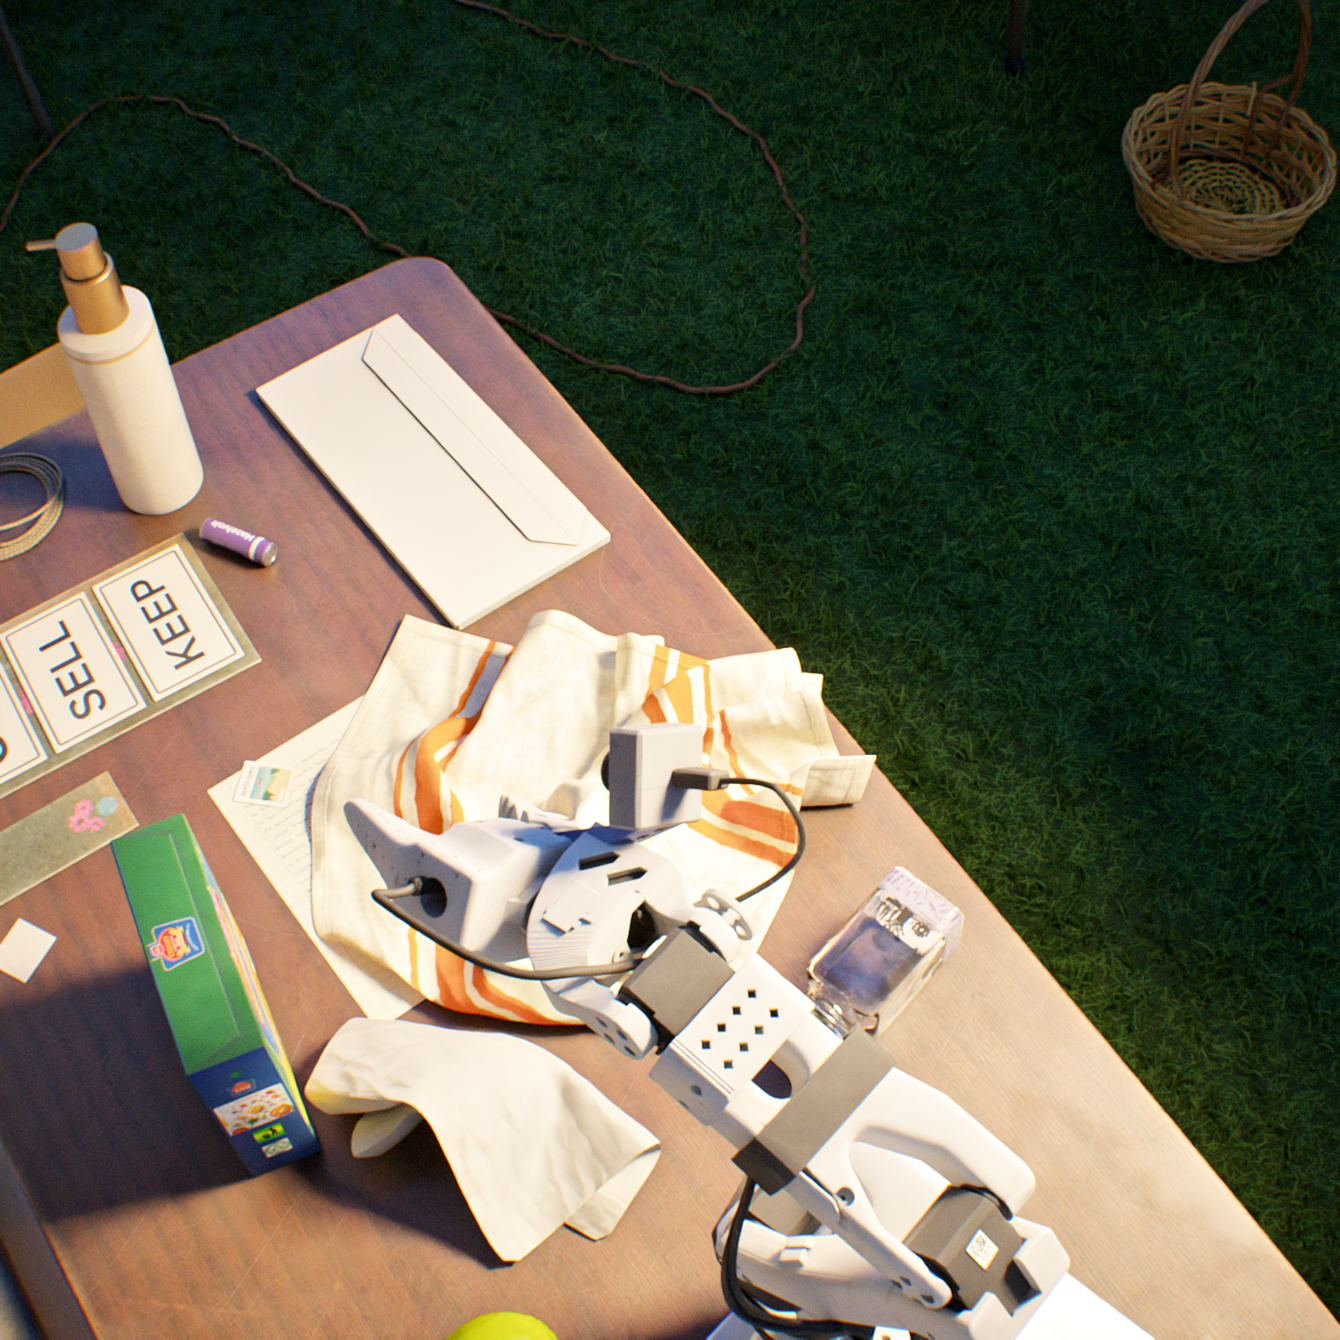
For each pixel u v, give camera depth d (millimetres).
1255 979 1716
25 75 2452
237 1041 784
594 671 1045
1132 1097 892
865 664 1934
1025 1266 624
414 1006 933
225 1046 783
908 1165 696
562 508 1107
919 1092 635
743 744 992
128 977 945
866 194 2369
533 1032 923
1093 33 2572
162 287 2319
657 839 981
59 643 1068
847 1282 660
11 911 969
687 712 994
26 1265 1116
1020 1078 900
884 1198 686
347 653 1061
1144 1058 1679
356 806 724
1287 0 2635
